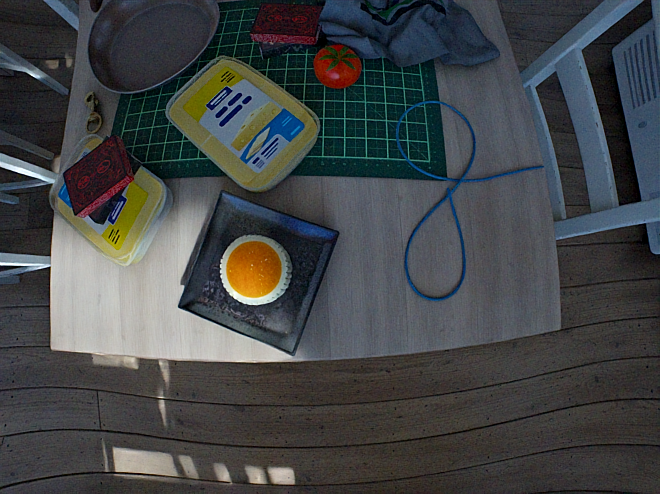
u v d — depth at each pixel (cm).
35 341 104.2
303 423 103.8
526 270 35.4
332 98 37.1
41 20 121.1
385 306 34.7
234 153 33.5
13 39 119.6
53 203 111.0
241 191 35.9
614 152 118.2
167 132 36.3
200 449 101.4
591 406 105.1
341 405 104.9
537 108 54.8
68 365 103.4
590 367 107.0
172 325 34.0
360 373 106.1
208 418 103.1
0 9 121.1
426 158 36.4
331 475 101.4
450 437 103.6
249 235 31.4
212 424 102.8
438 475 101.7
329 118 36.8
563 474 101.8
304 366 106.2
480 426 104.2
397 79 37.6
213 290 33.8
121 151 30.3
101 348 33.4
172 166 35.8
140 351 33.5
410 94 37.4
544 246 35.8
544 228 36.0
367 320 34.5
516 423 104.2
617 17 39.0
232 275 30.7
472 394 105.7
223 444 102.8
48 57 119.1
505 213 36.1
